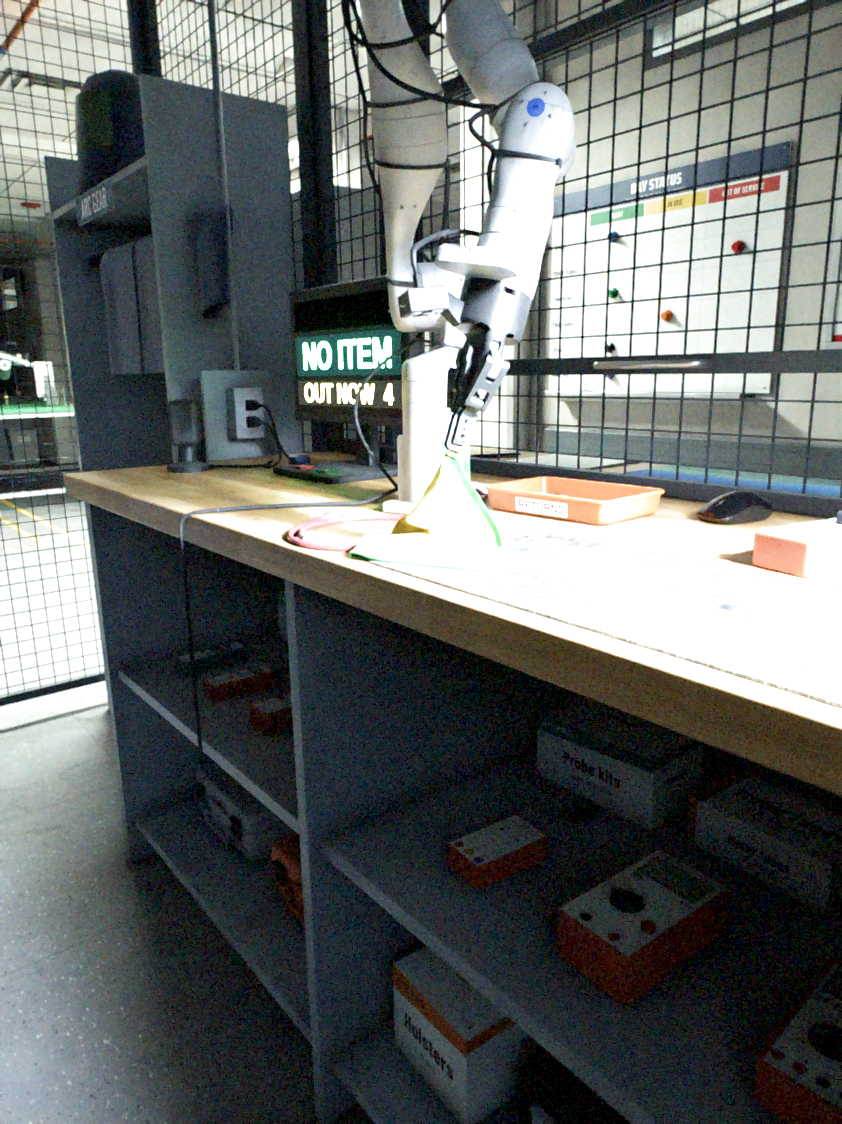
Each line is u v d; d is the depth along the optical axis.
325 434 2.056
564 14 3.125
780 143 2.548
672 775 1.142
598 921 0.860
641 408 3.135
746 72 2.609
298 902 1.527
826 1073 0.689
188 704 1.586
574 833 1.125
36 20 3.377
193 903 1.749
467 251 0.765
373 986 1.240
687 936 0.867
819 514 1.052
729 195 2.707
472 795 1.230
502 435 3.608
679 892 0.904
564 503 1.046
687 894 0.901
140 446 2.674
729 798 1.079
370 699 1.134
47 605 4.056
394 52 0.895
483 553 0.854
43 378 6.922
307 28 1.835
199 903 1.595
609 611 0.651
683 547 0.892
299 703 1.060
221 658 1.785
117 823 2.067
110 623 1.761
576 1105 1.004
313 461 1.824
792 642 0.572
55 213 2.363
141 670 1.774
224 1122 1.235
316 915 1.141
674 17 1.113
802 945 0.900
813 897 0.956
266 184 1.946
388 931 1.240
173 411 1.614
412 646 1.168
